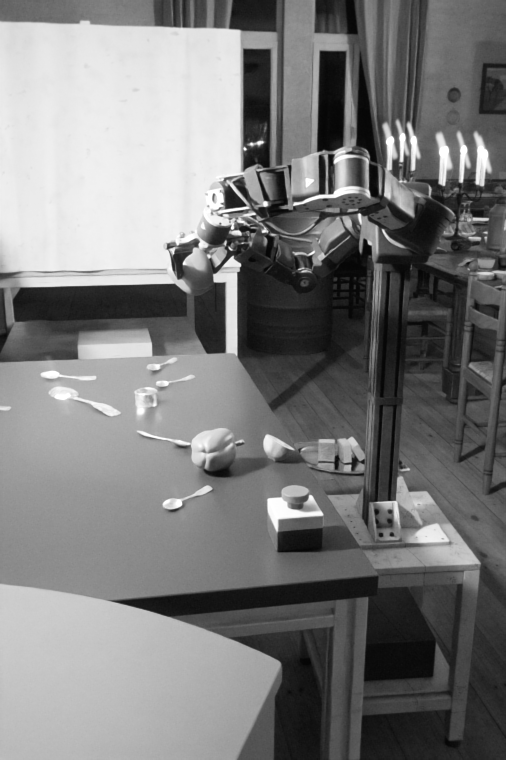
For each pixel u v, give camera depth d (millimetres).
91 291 7389
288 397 4293
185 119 3180
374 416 1691
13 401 1794
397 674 1784
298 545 1136
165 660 727
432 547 1715
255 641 2172
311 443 3576
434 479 3242
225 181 1340
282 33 8499
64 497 1305
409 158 8848
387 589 1965
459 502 3033
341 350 5295
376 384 1670
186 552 1131
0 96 3017
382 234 1539
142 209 3247
